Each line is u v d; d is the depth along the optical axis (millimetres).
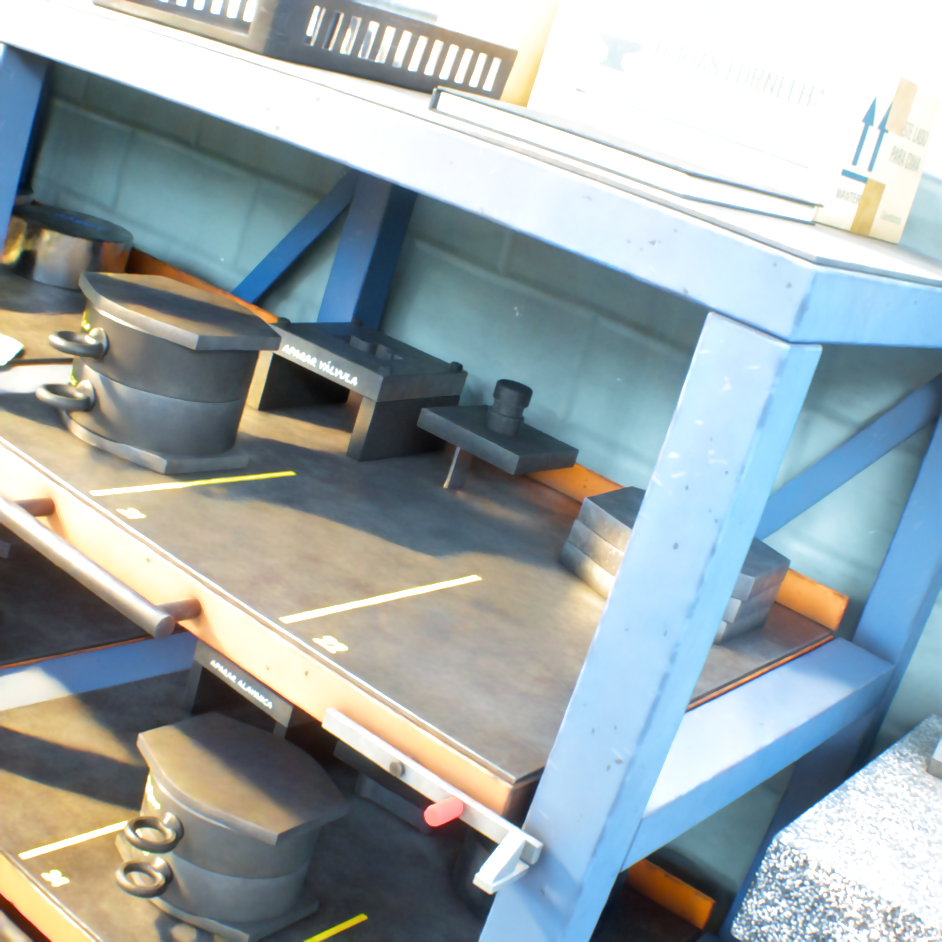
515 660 1172
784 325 840
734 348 860
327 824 1586
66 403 1294
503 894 984
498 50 1346
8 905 1638
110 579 1120
